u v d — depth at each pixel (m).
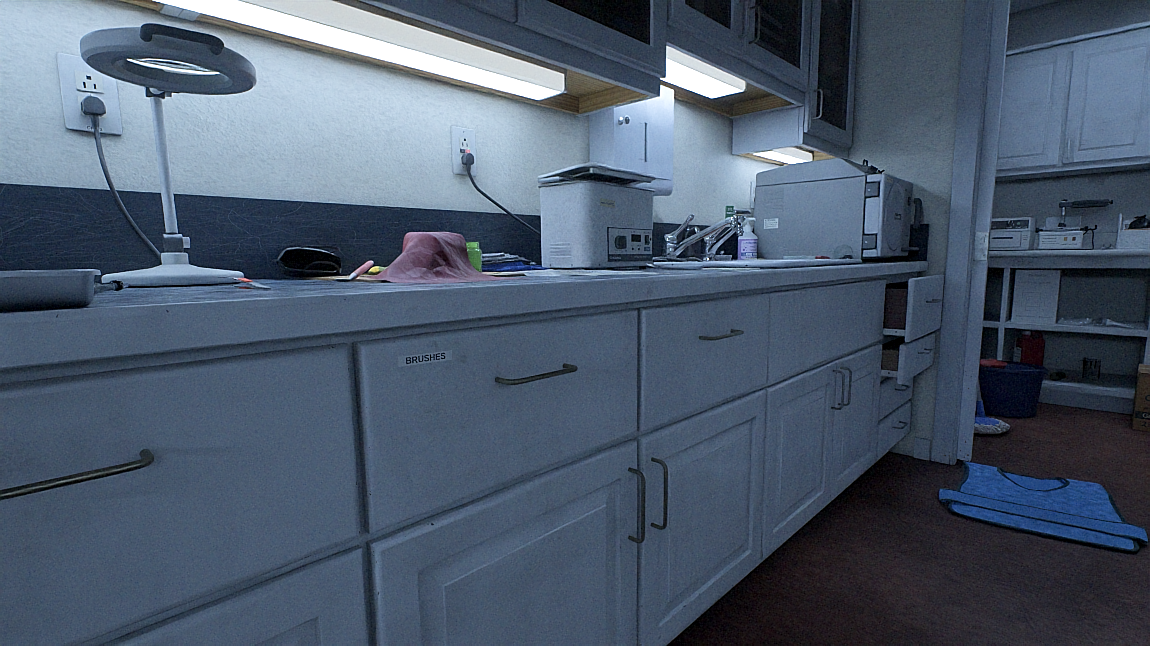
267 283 0.885
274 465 0.557
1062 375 3.309
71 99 0.881
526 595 0.827
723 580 1.277
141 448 0.478
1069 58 3.245
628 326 0.947
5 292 0.425
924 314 2.090
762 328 1.314
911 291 1.958
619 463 0.961
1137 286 3.355
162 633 0.502
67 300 0.451
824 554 1.669
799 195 2.252
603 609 0.964
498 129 1.486
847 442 1.833
